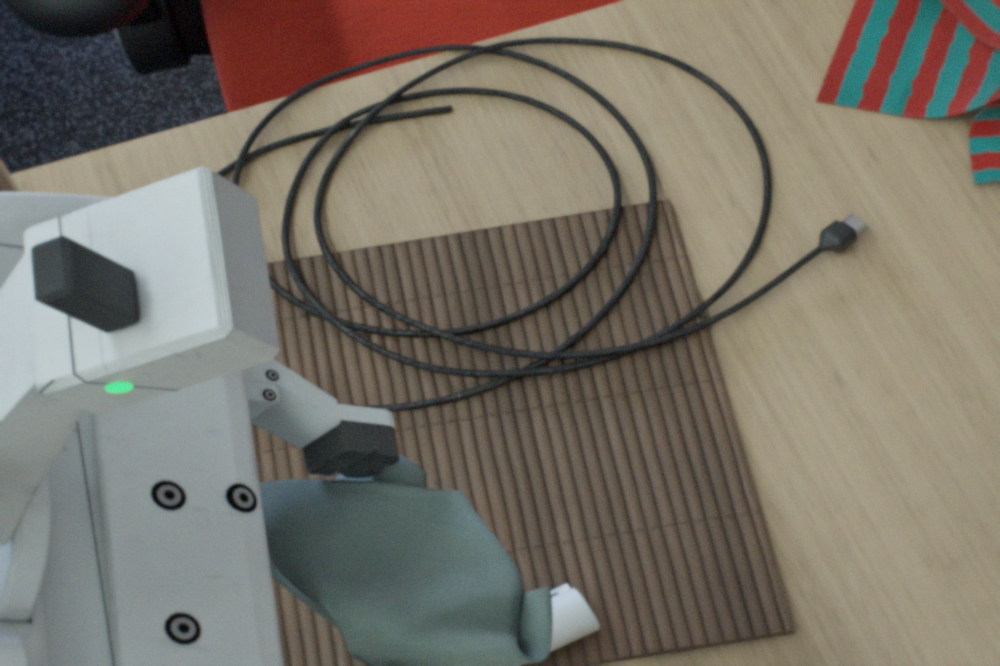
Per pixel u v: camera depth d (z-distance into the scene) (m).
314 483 0.507
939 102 0.883
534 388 0.828
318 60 1.169
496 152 0.895
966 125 0.880
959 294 0.837
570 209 0.876
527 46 0.924
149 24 1.250
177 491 0.448
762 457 0.807
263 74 1.173
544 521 0.797
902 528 0.786
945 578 0.774
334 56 1.169
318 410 0.496
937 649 0.760
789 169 0.877
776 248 0.857
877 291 0.842
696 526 0.790
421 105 0.912
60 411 0.342
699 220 0.867
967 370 0.819
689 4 0.928
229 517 0.453
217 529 0.450
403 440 0.821
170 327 0.316
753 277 0.850
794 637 0.767
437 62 0.924
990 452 0.800
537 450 0.813
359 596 0.474
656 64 0.912
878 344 0.829
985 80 0.882
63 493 0.436
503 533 0.796
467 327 0.841
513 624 0.487
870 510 0.791
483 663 0.472
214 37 1.206
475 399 0.828
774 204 0.868
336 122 0.911
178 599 0.435
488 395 0.828
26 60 1.862
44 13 0.968
